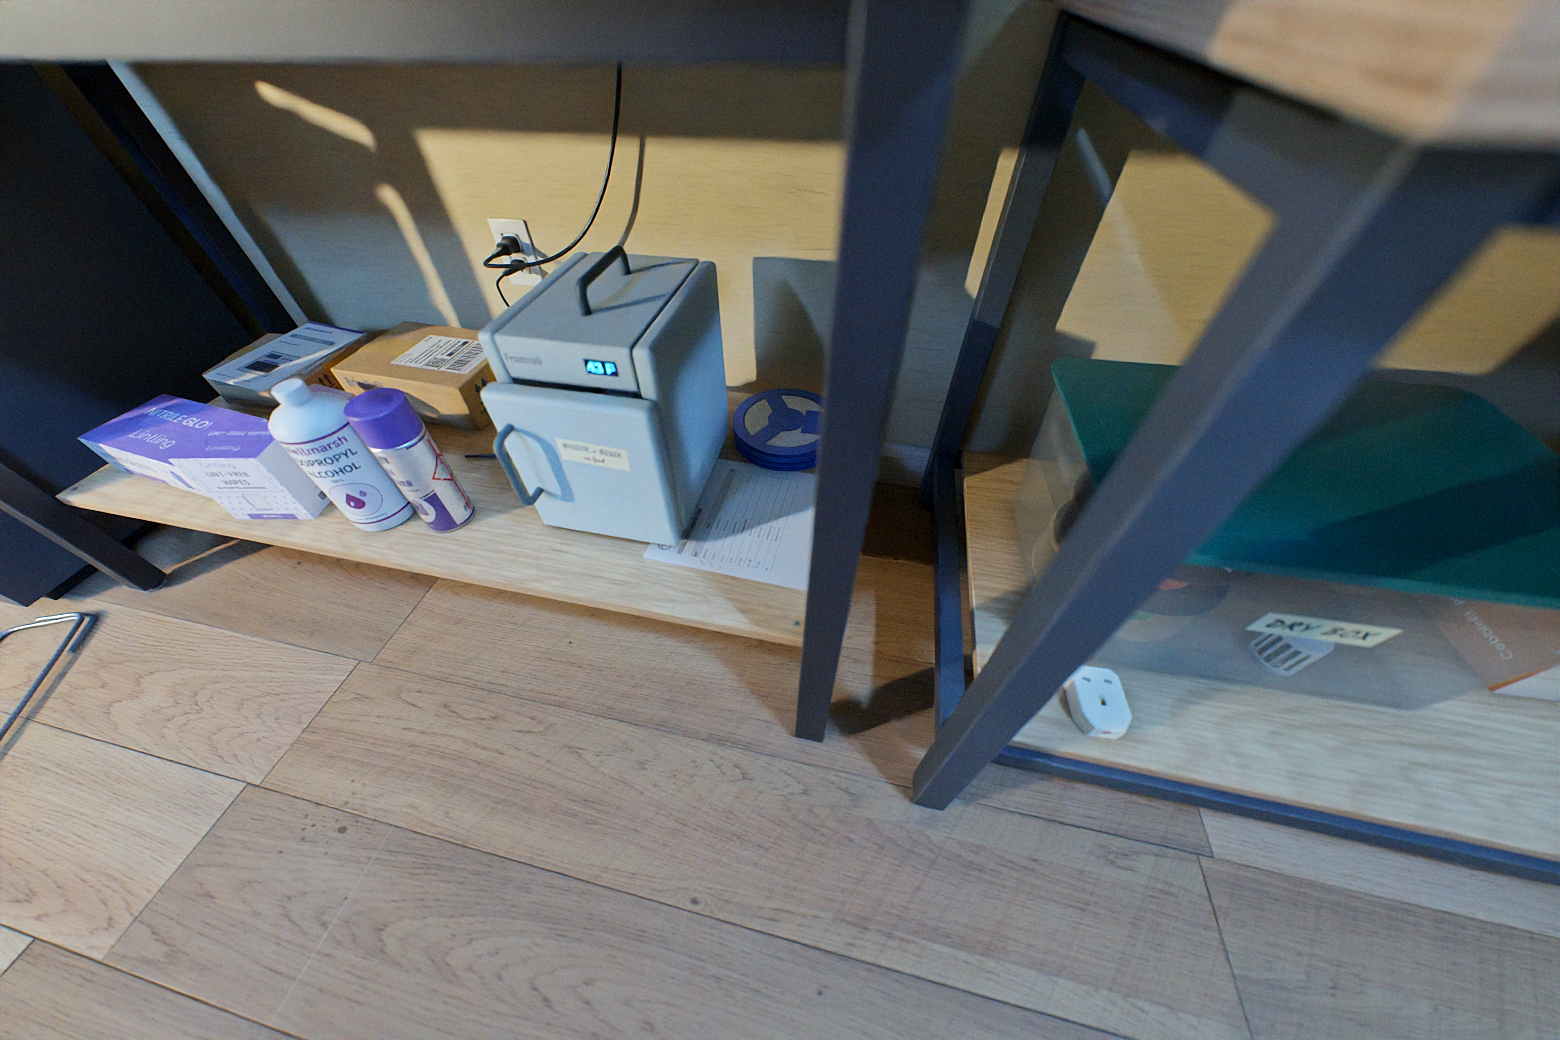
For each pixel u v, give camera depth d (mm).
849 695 777
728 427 841
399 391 615
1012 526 779
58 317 862
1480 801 517
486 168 818
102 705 787
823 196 742
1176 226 676
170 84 833
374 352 900
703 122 709
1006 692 407
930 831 653
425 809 681
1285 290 180
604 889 618
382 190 883
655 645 840
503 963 574
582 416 542
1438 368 727
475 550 701
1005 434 959
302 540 719
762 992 554
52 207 838
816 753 721
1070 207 686
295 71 777
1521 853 499
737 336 935
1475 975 553
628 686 793
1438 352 713
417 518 744
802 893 612
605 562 683
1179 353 789
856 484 349
